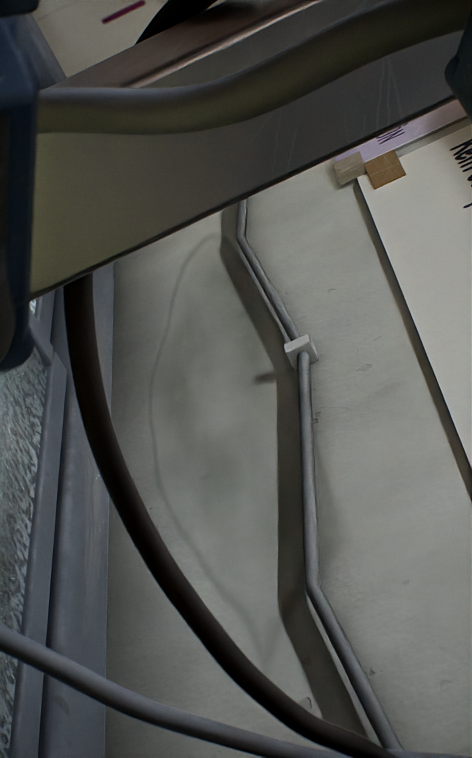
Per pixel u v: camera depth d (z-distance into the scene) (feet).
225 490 3.036
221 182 1.062
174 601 1.420
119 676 2.663
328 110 1.047
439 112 4.207
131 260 4.323
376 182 3.959
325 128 1.052
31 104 0.349
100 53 4.764
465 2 0.685
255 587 2.709
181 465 3.201
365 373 3.182
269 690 1.467
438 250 3.474
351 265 3.652
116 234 1.071
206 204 1.067
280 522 2.851
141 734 2.498
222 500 3.009
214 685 2.523
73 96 0.817
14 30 0.363
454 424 2.836
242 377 3.414
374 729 2.211
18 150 0.358
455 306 3.216
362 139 1.057
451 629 2.376
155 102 0.792
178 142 1.050
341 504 2.811
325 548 2.715
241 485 3.025
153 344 3.776
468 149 3.884
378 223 3.745
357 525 2.731
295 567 2.707
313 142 1.055
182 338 3.730
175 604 1.423
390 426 2.963
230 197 1.066
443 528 2.609
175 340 3.738
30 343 0.412
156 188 1.061
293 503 2.886
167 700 2.545
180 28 1.098
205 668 2.574
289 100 0.756
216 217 4.311
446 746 2.164
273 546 2.794
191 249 4.192
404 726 2.238
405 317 3.311
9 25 0.361
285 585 2.674
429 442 2.854
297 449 3.046
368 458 2.902
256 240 4.041
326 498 2.850
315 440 3.044
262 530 2.855
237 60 1.032
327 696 2.373
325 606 2.509
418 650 2.369
